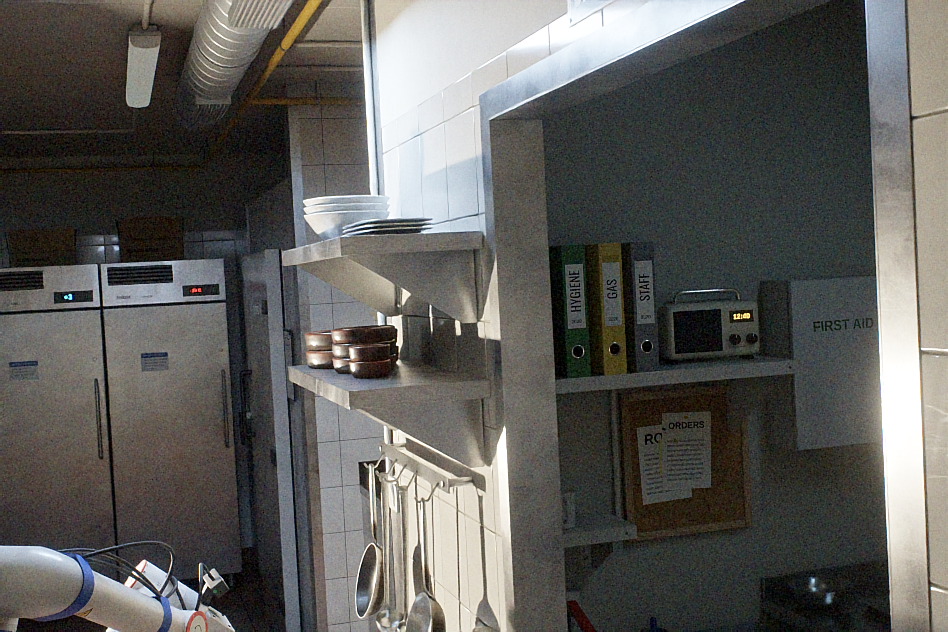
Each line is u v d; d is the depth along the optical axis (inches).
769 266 127.72
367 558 113.34
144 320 261.27
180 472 264.13
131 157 290.12
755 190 127.05
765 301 126.53
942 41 37.61
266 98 194.31
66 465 256.84
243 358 293.19
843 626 116.56
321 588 200.59
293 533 217.01
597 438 121.97
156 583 91.02
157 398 262.37
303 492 207.24
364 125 201.60
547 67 70.85
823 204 129.62
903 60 39.40
